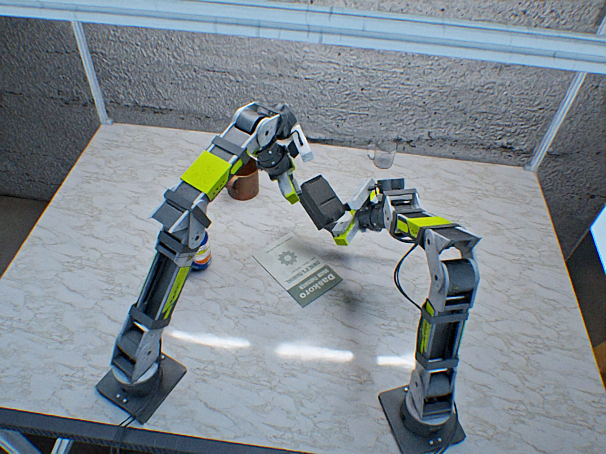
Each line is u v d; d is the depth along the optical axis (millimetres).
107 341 1138
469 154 1996
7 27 1896
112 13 354
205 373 1096
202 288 1252
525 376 1123
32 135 2305
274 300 1237
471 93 1793
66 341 1133
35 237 1342
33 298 1208
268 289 1259
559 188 2046
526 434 1031
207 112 2044
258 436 1007
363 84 1839
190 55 1863
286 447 994
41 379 1068
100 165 1556
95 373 1083
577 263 2524
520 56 338
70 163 2399
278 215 1440
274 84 1898
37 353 1109
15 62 2011
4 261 2374
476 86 1766
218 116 2051
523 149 1925
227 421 1025
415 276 1308
